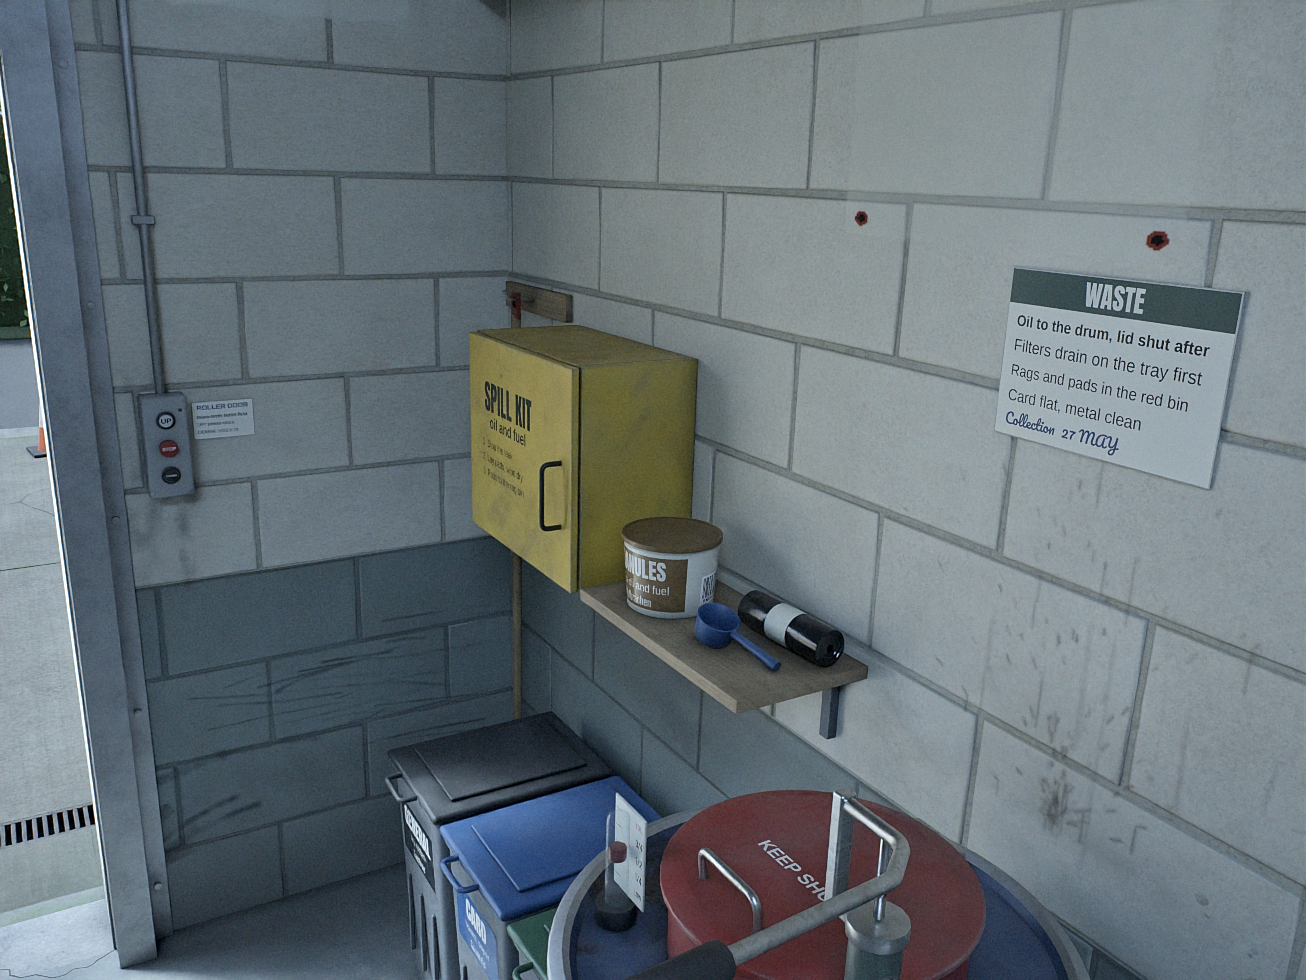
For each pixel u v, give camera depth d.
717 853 1.213
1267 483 1.110
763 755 1.963
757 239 1.794
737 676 1.631
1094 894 1.362
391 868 2.935
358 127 2.411
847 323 1.629
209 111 2.251
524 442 2.069
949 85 1.406
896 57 1.479
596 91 2.194
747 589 1.942
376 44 2.386
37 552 5.182
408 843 2.406
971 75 1.373
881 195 1.541
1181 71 1.137
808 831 1.256
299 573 2.602
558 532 1.987
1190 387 1.166
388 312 2.552
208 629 2.523
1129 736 1.294
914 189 1.480
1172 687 1.232
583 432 1.900
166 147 2.227
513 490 2.143
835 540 1.717
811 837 1.244
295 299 2.436
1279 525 1.105
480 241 2.624
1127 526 1.257
